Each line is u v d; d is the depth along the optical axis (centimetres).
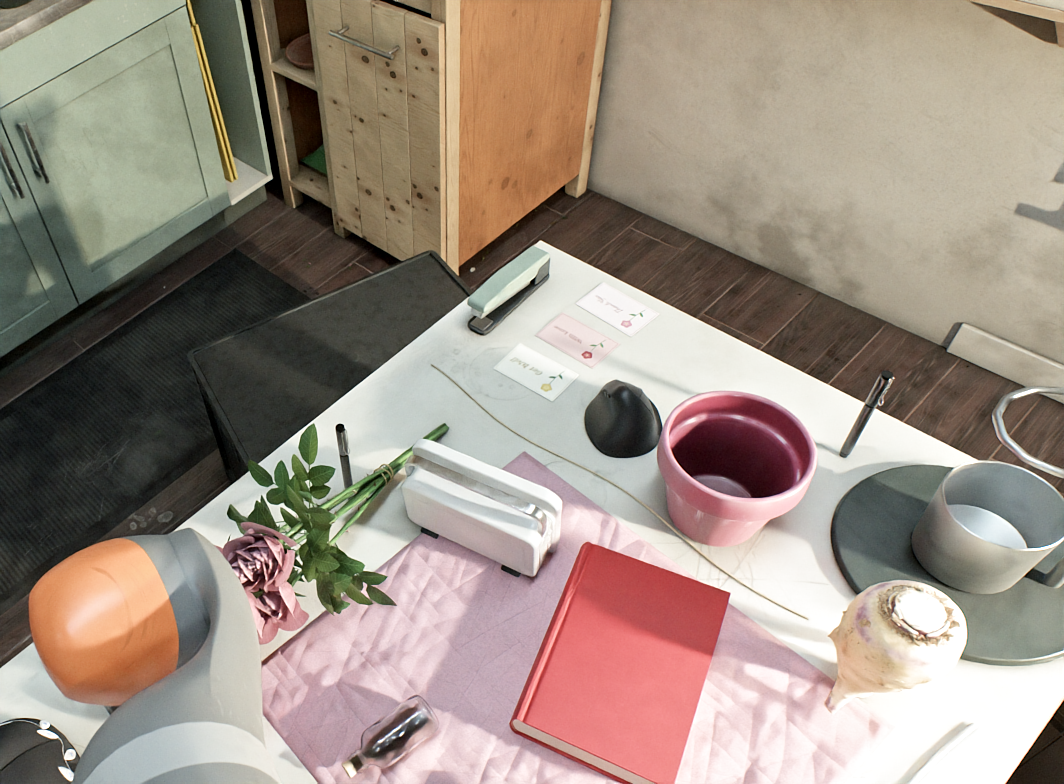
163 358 255.1
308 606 102.2
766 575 95.6
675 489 92.7
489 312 122.1
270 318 198.2
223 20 248.5
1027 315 195.5
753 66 210.1
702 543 98.7
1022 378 203.0
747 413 96.9
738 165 228.0
